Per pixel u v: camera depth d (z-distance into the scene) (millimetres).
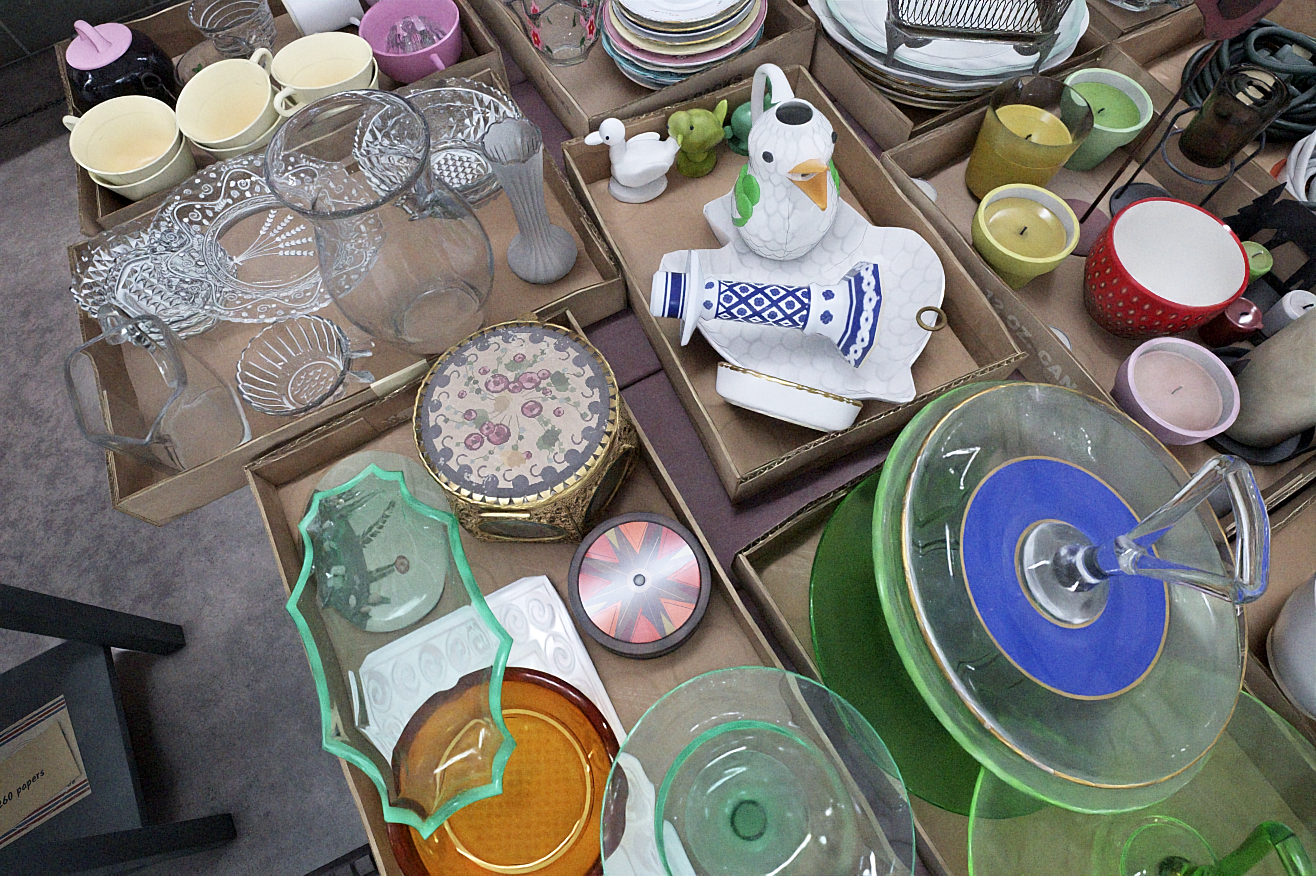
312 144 651
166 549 1370
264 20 798
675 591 473
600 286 576
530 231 658
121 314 636
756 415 574
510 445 456
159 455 576
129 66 658
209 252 662
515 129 689
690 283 496
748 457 560
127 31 663
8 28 1922
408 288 636
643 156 631
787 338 585
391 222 668
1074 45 642
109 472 521
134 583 1344
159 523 549
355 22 765
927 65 620
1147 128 646
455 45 709
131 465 543
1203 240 560
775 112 550
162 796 1188
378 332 618
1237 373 504
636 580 475
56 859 811
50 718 1092
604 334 615
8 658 1290
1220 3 423
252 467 529
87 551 1373
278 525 528
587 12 784
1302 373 470
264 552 1362
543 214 666
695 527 489
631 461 531
